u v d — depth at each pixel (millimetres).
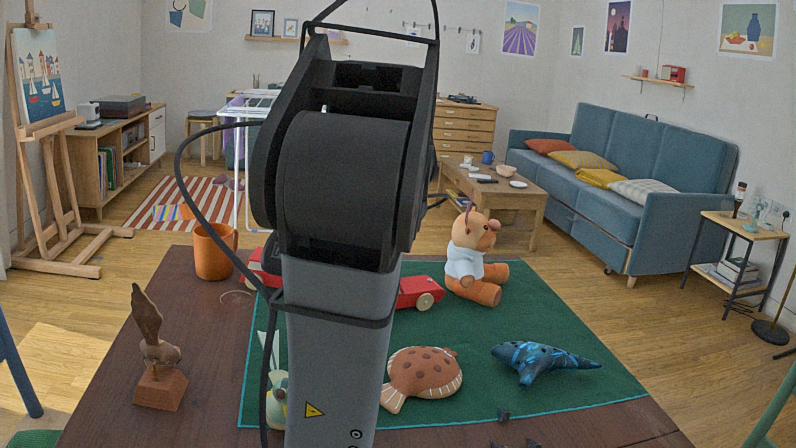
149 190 3583
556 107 4703
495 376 623
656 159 2839
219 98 4659
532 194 2703
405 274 948
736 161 2267
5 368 1404
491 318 783
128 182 3275
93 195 2741
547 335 724
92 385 544
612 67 3683
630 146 3146
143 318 505
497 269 895
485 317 787
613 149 3360
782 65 1859
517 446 484
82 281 2117
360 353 242
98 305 1933
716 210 2220
